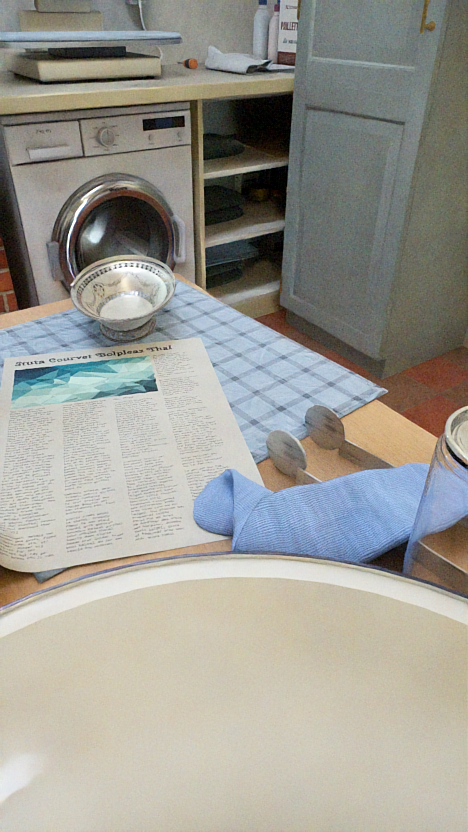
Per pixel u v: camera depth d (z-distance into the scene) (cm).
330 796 24.8
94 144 171.1
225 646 25.5
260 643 25.5
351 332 206.7
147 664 25.1
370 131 171.9
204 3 224.0
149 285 68.6
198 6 223.2
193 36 227.5
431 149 163.3
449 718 23.9
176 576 24.2
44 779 23.6
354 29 165.2
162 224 193.5
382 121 167.9
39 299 185.3
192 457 47.2
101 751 24.5
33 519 41.4
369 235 185.0
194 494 43.5
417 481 41.7
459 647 23.0
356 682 25.2
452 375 210.4
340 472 46.1
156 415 51.9
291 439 43.3
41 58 170.6
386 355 201.5
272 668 25.7
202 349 62.0
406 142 162.6
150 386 55.9
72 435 49.4
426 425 185.3
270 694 25.7
